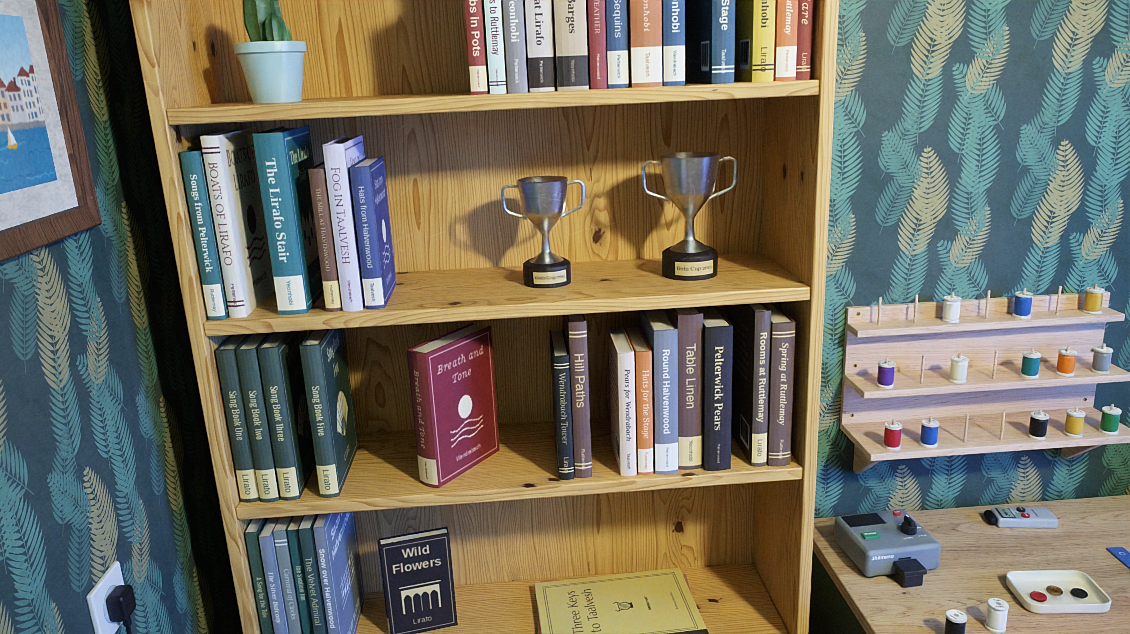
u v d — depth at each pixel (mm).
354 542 1617
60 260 1096
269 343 1319
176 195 1194
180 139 1211
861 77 1490
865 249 1581
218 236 1238
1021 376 1591
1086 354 1665
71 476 1091
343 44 1406
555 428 1447
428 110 1189
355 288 1272
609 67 1210
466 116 1453
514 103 1195
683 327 1333
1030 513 1659
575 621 1558
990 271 1612
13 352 983
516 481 1390
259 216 1372
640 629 1528
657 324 1362
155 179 1404
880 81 1494
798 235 1348
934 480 1734
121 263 1265
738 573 1713
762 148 1506
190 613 1439
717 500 1703
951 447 1553
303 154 1318
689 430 1383
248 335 1356
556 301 1286
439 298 1332
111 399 1209
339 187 1226
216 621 1554
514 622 1592
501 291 1358
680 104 1473
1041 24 1486
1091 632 1347
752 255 1531
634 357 1353
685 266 1366
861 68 1485
